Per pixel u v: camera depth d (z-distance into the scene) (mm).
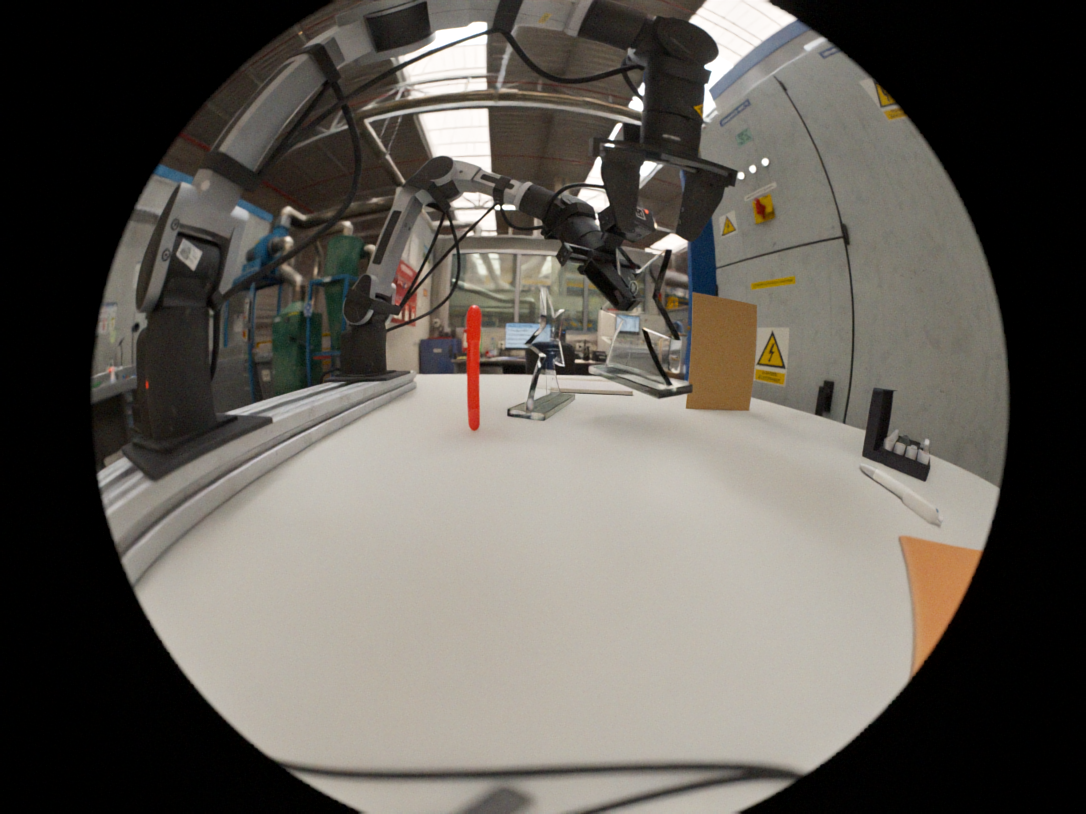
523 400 497
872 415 185
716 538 124
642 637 71
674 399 564
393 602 79
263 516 99
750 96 390
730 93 699
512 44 98
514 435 300
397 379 480
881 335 315
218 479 91
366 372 425
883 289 281
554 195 371
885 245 232
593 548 125
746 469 208
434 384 665
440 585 94
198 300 75
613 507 163
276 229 2193
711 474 204
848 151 192
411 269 2311
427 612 78
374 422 316
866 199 228
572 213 376
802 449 246
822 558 84
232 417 123
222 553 56
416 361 2753
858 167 194
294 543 91
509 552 120
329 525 114
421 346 2806
